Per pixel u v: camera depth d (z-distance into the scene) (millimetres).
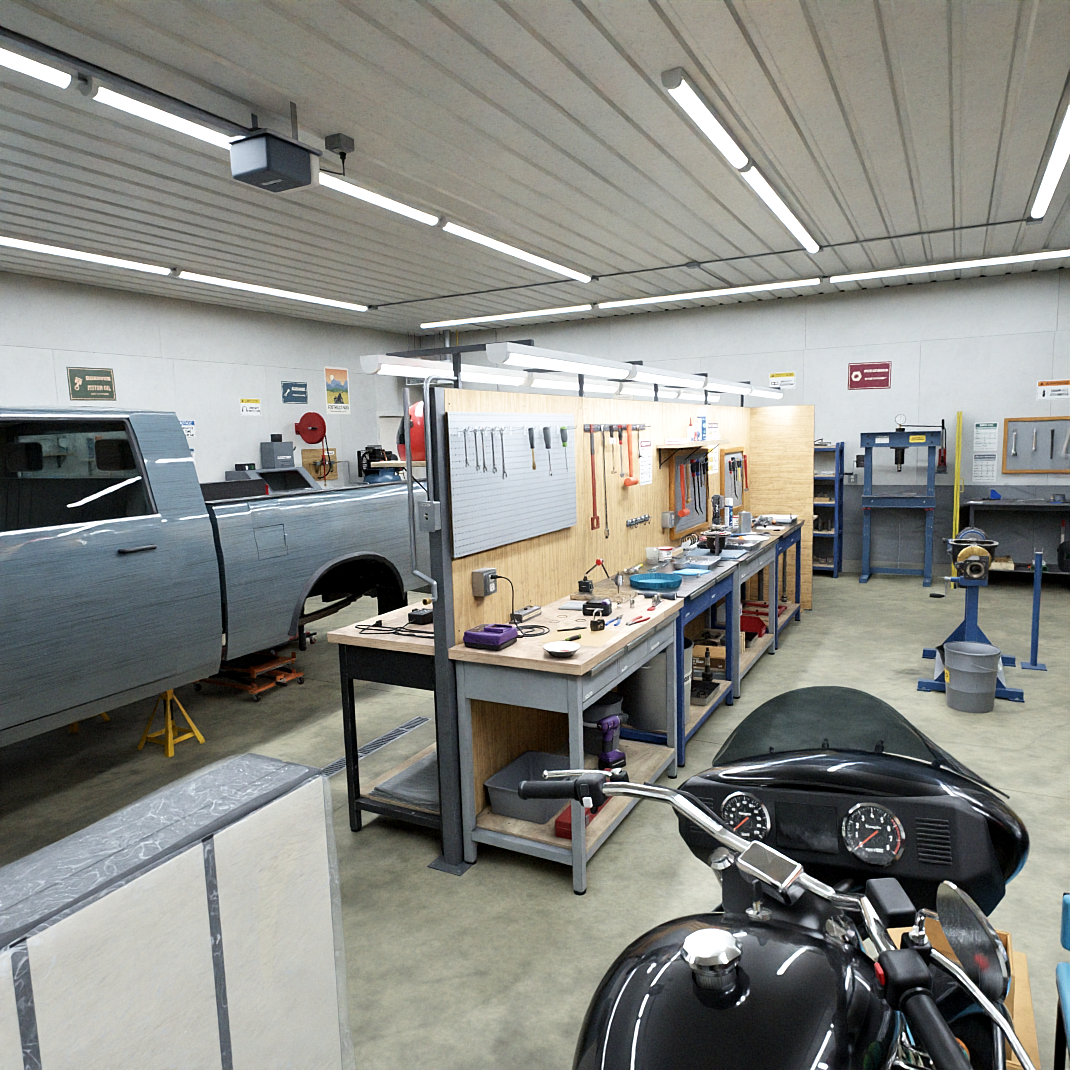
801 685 5254
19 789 4023
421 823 3292
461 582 3133
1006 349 8228
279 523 4505
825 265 7406
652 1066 1030
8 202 4781
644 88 3454
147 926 1245
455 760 3134
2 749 4569
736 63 3245
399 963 2598
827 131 4028
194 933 1324
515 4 2779
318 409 9863
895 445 8465
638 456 4723
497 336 11047
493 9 2776
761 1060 985
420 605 3864
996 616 6934
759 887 1255
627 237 6099
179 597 3912
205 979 1347
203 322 8327
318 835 1580
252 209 5061
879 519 9007
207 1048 1355
